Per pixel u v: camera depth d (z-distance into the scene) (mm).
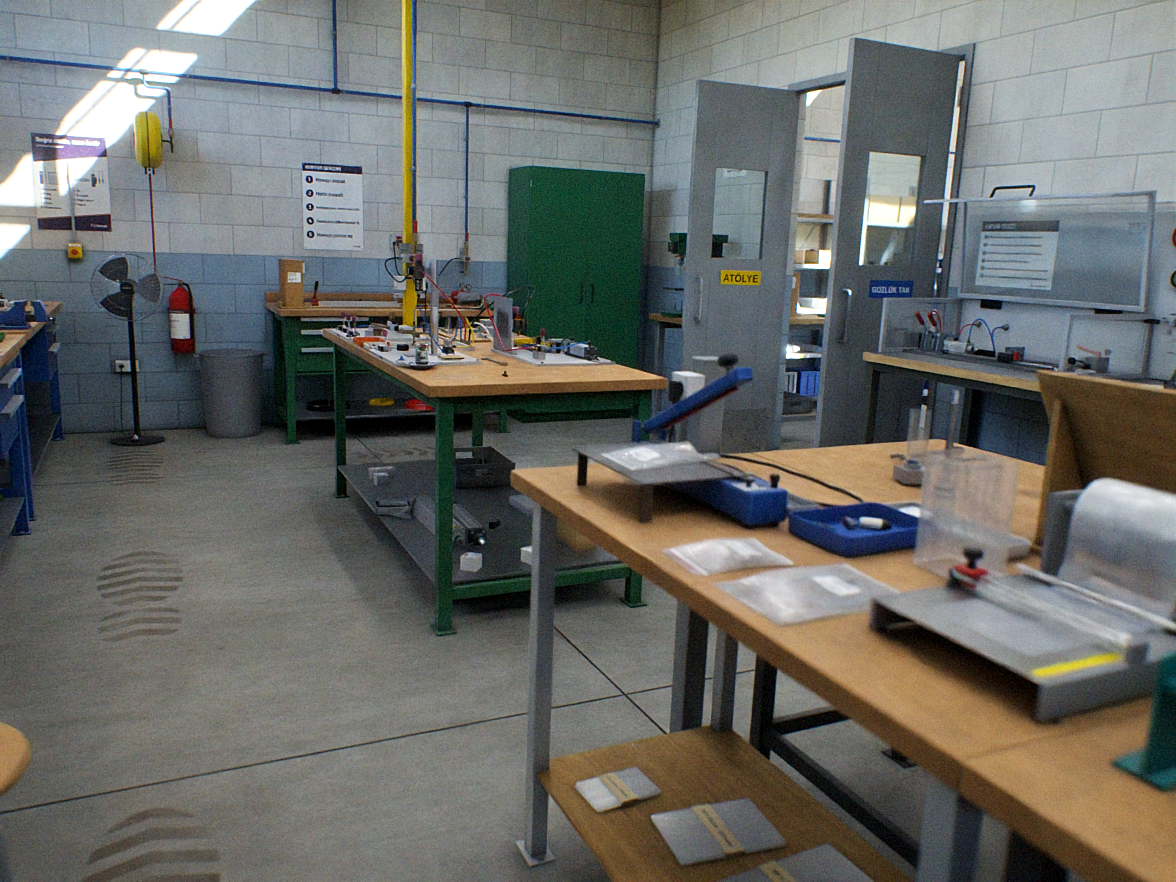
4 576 3634
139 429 6029
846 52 5471
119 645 3066
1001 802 835
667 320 6531
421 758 2461
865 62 4436
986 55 4578
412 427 6810
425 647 3134
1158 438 1342
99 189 5988
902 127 4615
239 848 2075
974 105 4659
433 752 2492
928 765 914
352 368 6201
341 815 2206
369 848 2090
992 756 884
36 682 2797
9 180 5779
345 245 6698
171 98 6061
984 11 4575
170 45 5999
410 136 4725
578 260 7000
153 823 2151
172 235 6221
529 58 6995
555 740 2574
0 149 5729
